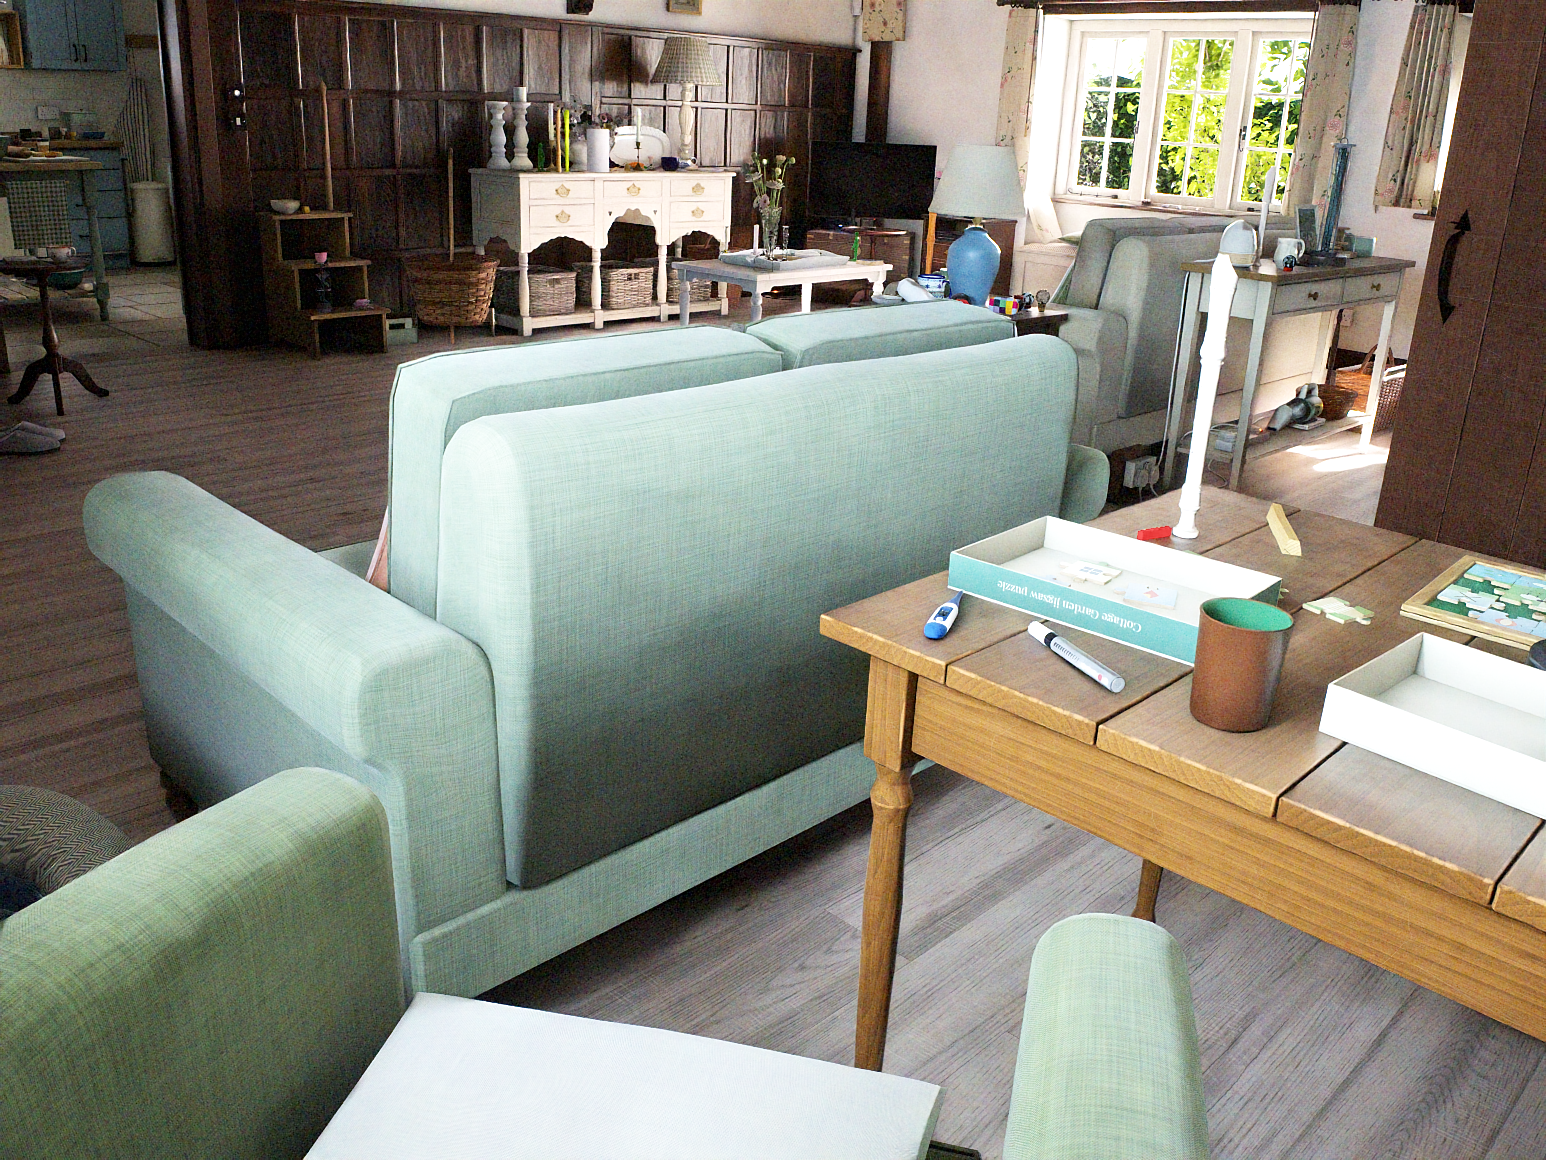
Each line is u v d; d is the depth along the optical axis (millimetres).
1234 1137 1545
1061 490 2178
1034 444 2062
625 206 7100
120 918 735
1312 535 1508
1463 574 1368
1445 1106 1601
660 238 7345
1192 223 4551
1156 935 817
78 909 730
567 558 1424
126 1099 717
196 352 6124
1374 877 913
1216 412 4789
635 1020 1715
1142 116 7773
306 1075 908
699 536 1566
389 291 6813
